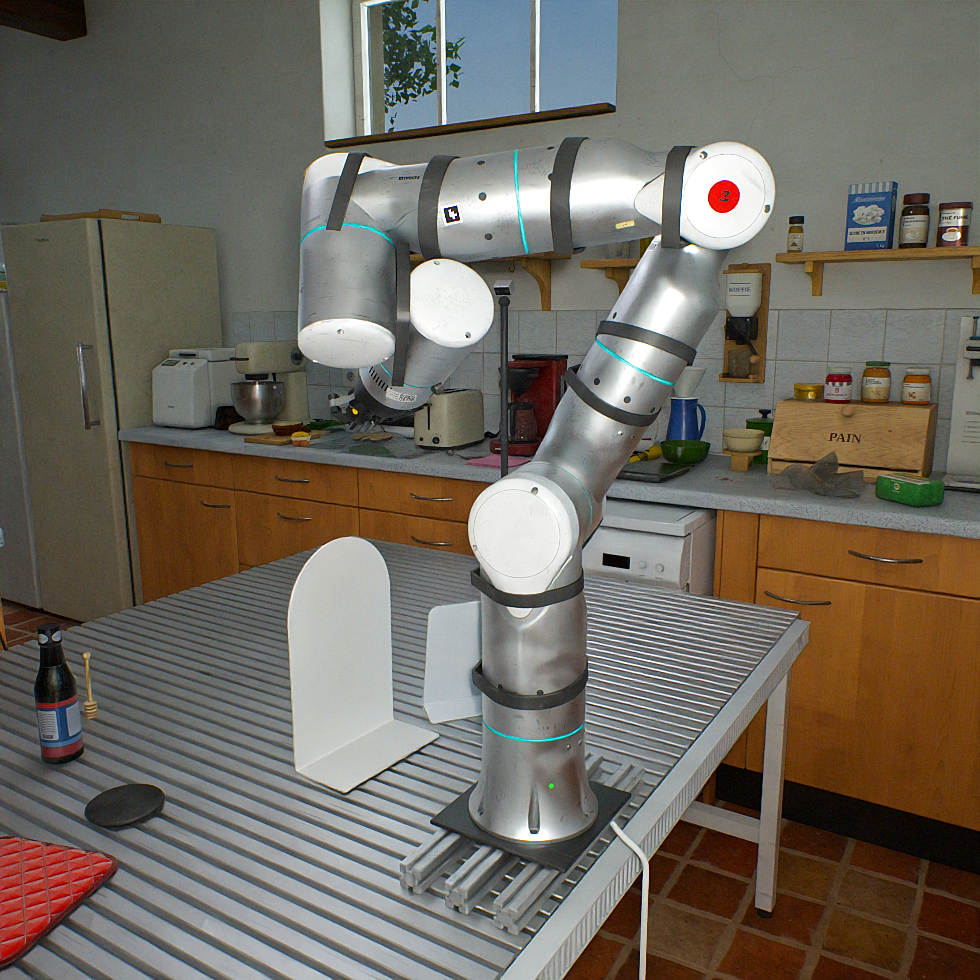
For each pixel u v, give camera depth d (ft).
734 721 4.586
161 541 11.651
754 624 5.947
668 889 6.945
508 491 3.090
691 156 2.730
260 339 12.739
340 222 2.918
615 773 3.858
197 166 12.850
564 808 3.364
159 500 11.524
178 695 4.900
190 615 6.183
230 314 13.014
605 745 4.311
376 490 9.522
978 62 7.638
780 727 6.277
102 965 2.878
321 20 11.268
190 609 6.327
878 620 6.990
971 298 7.974
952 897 6.833
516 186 2.840
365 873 3.341
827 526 7.072
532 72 10.537
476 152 10.385
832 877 7.072
